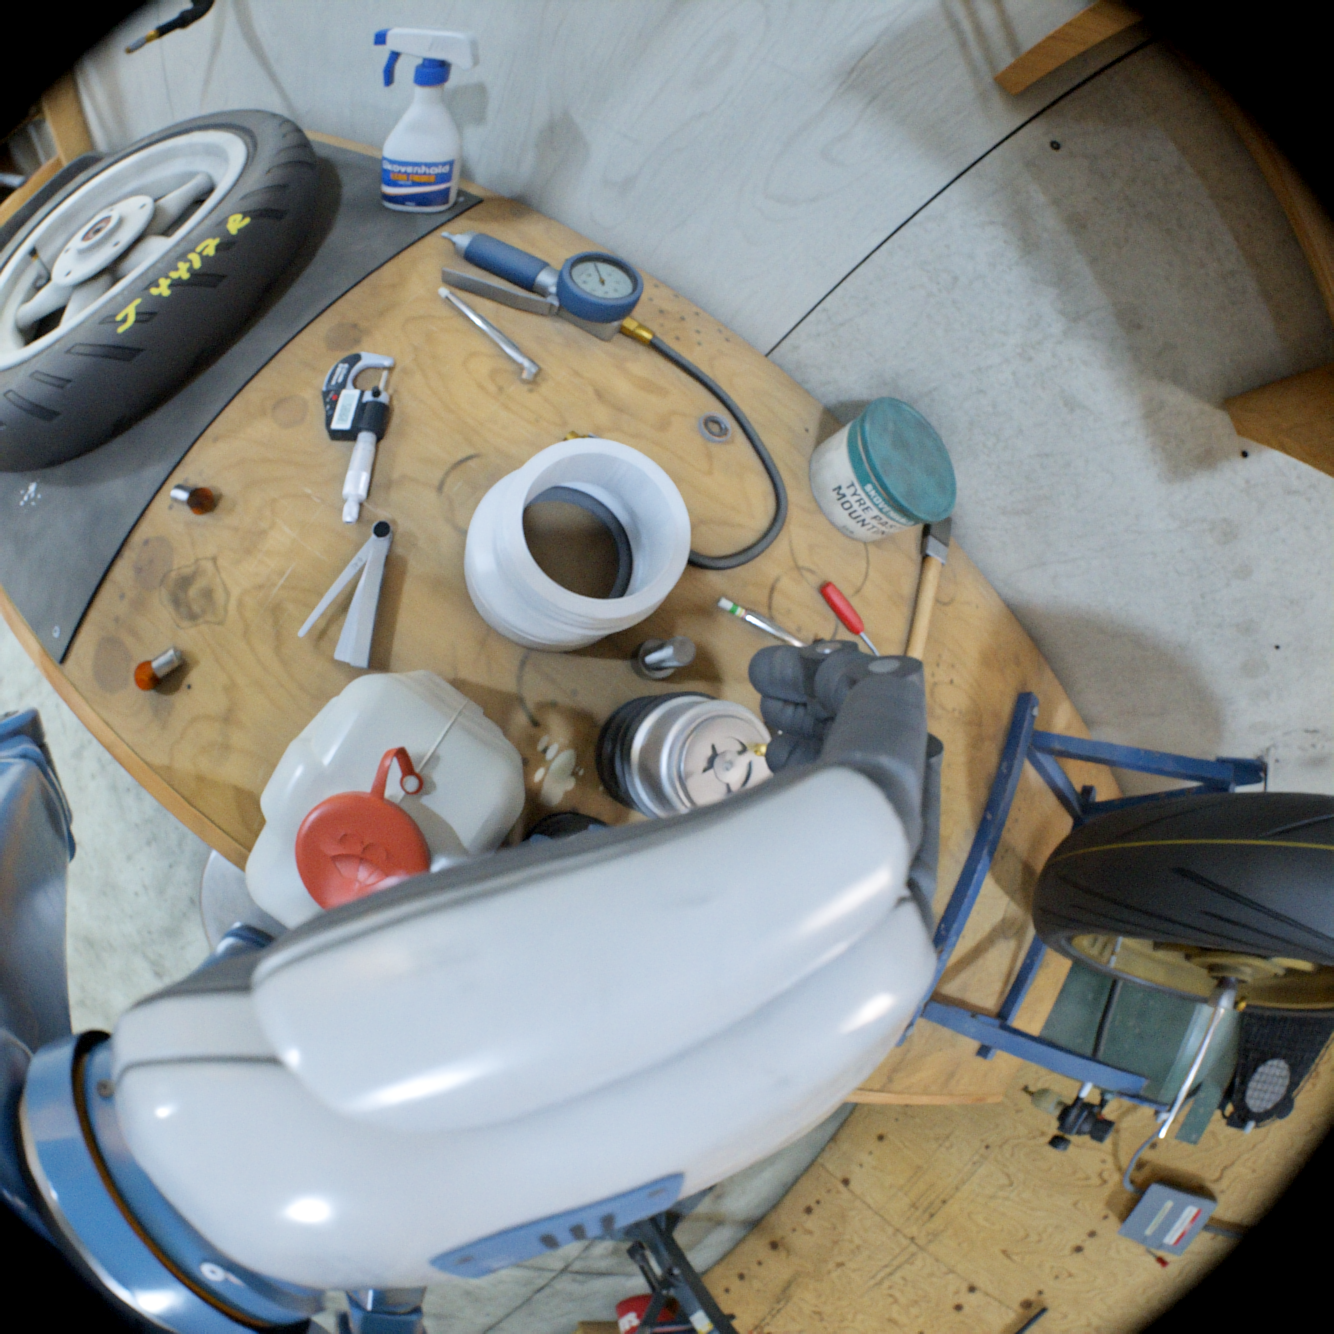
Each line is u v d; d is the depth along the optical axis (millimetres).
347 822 163
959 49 102
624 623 326
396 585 349
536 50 214
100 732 251
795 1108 59
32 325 171
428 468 363
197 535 294
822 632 469
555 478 323
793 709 181
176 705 281
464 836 188
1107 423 300
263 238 233
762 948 53
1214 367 171
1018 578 542
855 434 412
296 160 220
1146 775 644
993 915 545
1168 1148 383
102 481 252
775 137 251
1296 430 110
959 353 354
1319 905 80
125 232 167
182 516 289
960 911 485
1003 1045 367
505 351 383
